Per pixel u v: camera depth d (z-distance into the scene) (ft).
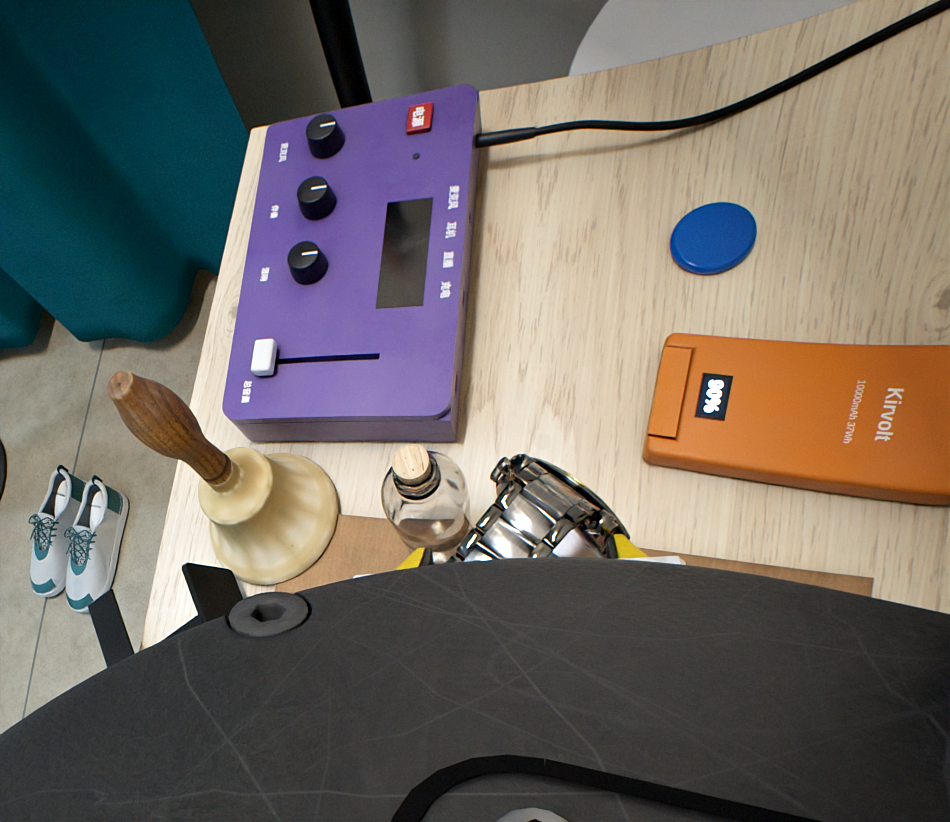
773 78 1.007
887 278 0.927
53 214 3.060
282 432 1.278
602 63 1.820
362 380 1.152
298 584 1.284
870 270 0.936
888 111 0.944
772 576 0.958
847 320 0.944
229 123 2.462
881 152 0.943
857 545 0.923
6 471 4.893
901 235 0.924
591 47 1.836
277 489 1.160
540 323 1.142
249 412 1.238
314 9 2.000
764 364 0.945
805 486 0.942
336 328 1.178
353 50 2.134
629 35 1.794
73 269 3.471
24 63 2.581
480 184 1.200
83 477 4.605
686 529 1.027
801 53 0.995
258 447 1.356
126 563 4.403
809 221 0.972
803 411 0.921
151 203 3.511
